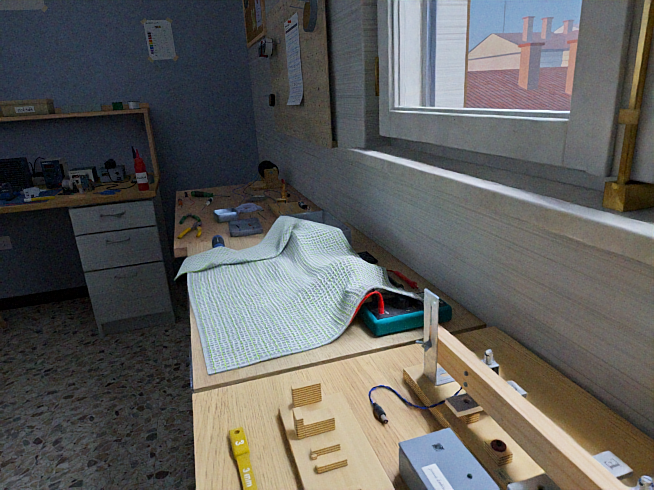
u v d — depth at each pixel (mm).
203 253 1127
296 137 1772
